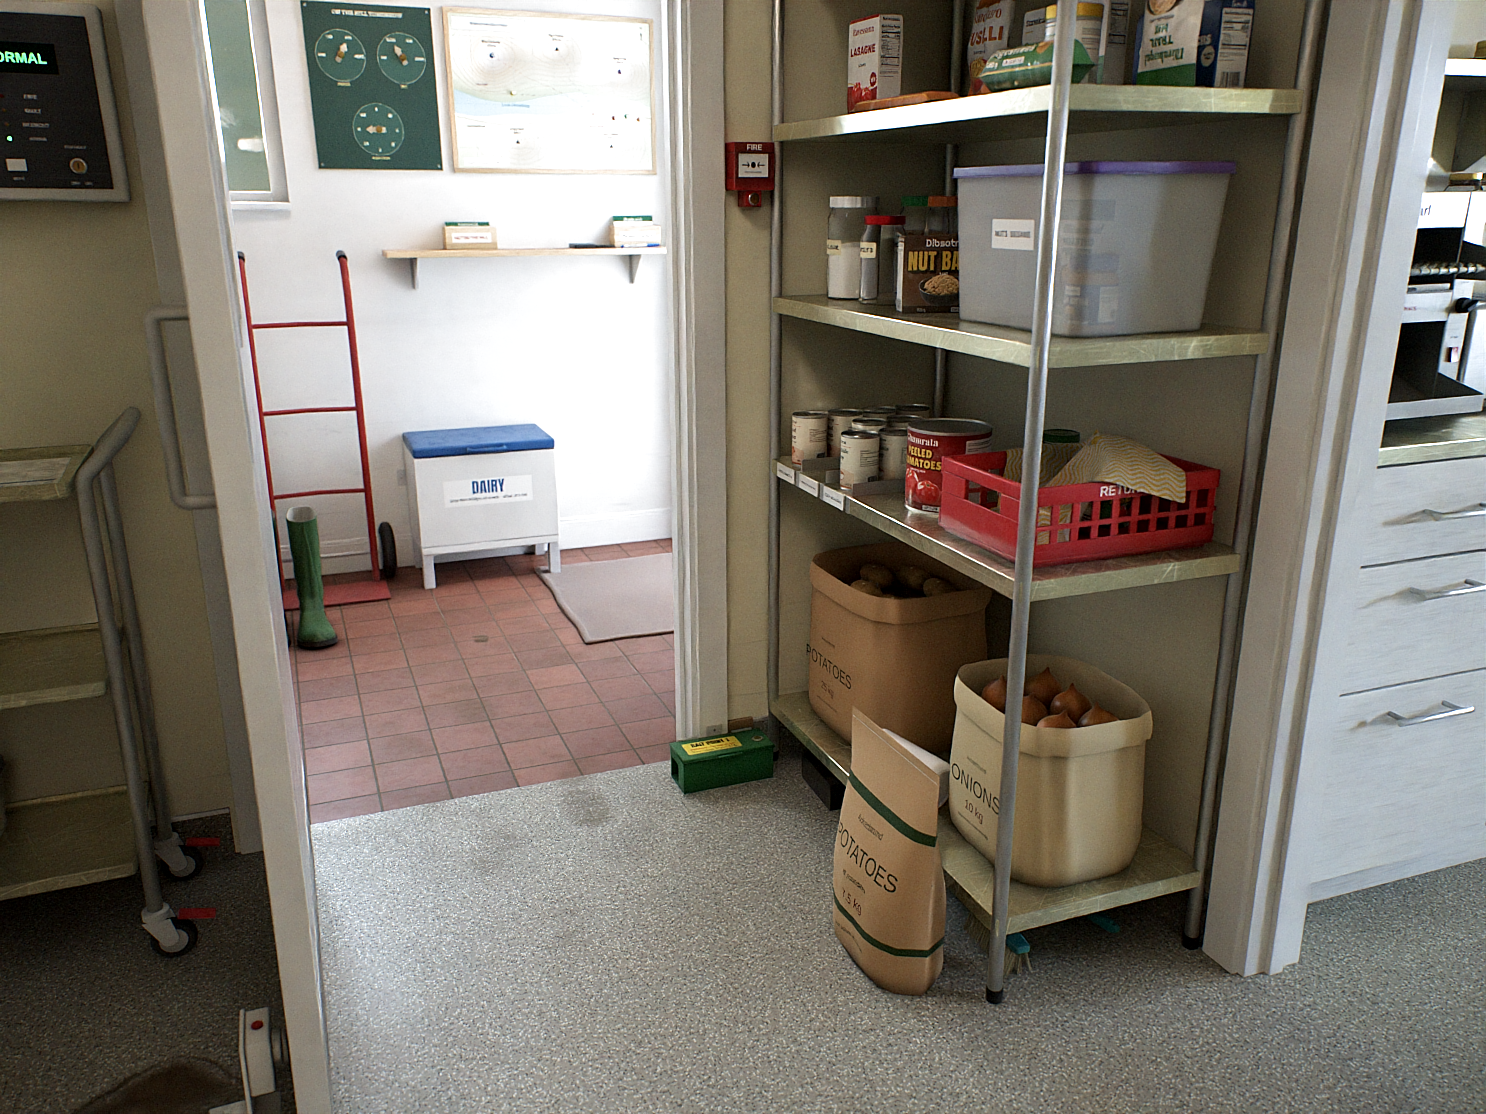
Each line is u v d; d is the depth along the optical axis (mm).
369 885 2319
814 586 2588
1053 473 2047
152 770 2252
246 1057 1659
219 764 2377
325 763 2818
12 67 1895
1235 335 1773
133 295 2095
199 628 2290
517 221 4147
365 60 3828
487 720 3045
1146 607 2168
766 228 2486
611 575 4196
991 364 2548
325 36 3769
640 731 2979
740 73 2377
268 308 3934
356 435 4147
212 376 1352
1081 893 2002
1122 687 2098
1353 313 1720
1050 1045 1880
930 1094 1778
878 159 2535
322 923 2199
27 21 1886
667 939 2145
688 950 2114
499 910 2235
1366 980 2040
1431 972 2063
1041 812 1970
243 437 1382
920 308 2121
